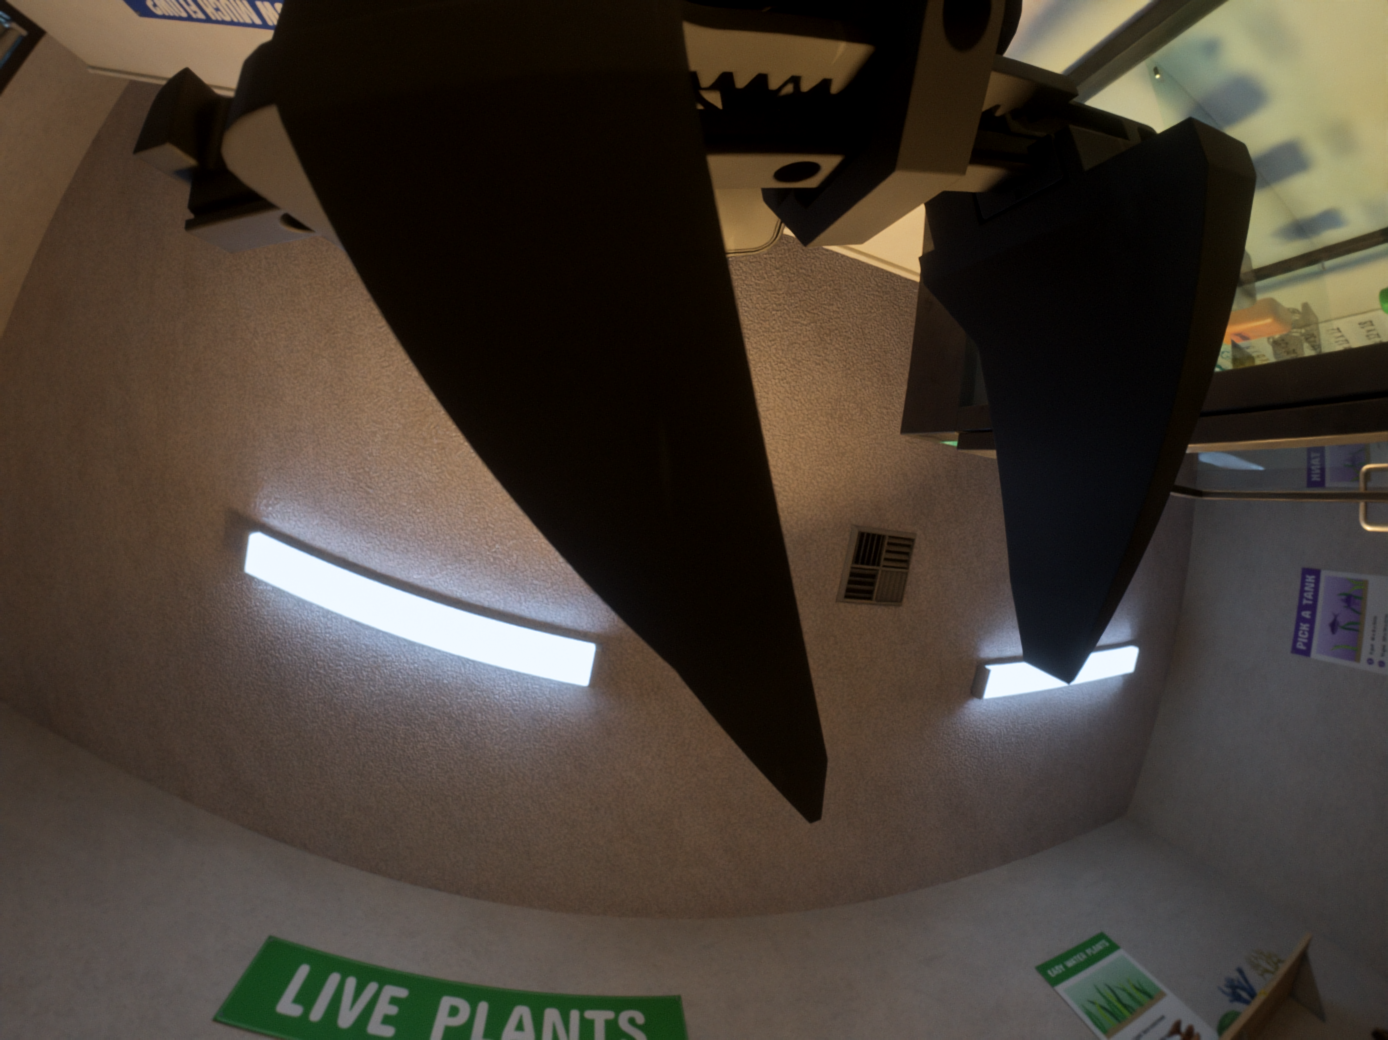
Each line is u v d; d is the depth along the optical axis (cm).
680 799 121.3
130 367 95.3
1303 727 106.9
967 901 120.9
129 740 67.9
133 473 90.1
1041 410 6.5
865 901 124.7
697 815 121.1
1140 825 152.1
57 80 74.5
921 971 88.0
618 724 123.0
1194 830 126.2
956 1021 67.2
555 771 114.0
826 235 6.6
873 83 5.0
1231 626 163.7
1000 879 132.1
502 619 121.4
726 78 6.2
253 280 116.0
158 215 105.5
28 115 68.3
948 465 168.8
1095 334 5.6
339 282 125.4
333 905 67.9
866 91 5.2
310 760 90.8
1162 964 70.4
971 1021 66.5
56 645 65.0
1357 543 116.1
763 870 120.4
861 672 145.6
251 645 94.2
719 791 125.0
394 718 104.1
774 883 119.8
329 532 111.3
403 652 110.3
